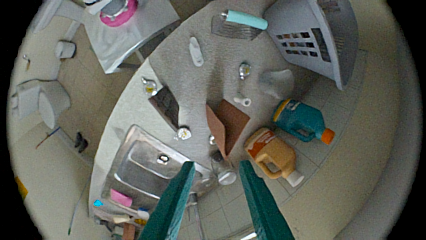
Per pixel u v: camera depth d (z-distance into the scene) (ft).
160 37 2.448
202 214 1.697
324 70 0.797
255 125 1.650
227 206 1.532
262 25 0.722
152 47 2.501
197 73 1.167
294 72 1.484
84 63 2.284
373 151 0.440
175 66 1.077
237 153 1.774
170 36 0.933
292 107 1.371
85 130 3.212
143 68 0.985
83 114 2.967
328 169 0.878
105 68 1.042
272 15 0.849
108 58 1.006
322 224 0.533
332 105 1.197
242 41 1.135
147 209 1.854
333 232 0.365
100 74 2.774
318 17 0.380
